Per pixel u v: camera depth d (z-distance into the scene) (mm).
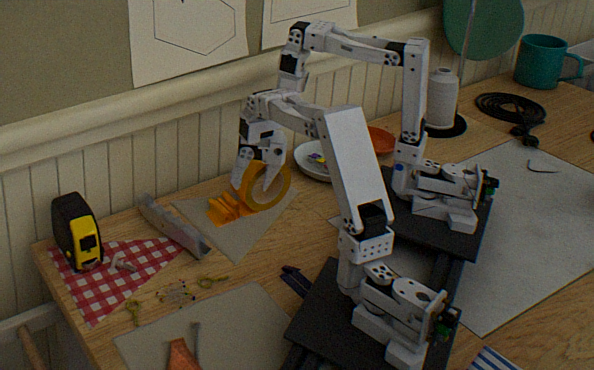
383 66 1204
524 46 1291
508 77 1349
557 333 738
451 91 1118
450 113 1135
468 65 1337
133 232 940
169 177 1040
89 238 853
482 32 1227
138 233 937
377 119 1212
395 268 847
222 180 1051
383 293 684
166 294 818
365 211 697
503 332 743
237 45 1004
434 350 682
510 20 1259
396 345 673
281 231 926
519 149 1094
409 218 885
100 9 871
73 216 859
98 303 814
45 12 834
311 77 1107
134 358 733
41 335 1026
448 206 873
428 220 879
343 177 694
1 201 902
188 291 826
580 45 1395
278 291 819
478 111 1222
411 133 857
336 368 708
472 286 811
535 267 836
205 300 810
